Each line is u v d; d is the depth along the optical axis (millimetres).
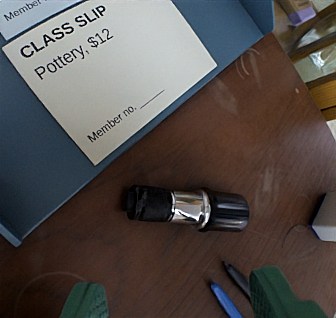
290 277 271
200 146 238
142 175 210
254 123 271
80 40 194
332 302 304
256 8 270
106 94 198
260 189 264
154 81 218
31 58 177
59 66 185
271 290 85
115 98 201
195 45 241
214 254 231
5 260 161
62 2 190
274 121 285
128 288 195
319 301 292
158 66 221
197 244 225
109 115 197
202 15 252
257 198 261
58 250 177
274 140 281
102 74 199
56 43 186
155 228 210
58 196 177
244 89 271
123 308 191
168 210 188
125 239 198
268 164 273
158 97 218
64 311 84
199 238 227
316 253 294
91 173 188
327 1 1855
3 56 169
